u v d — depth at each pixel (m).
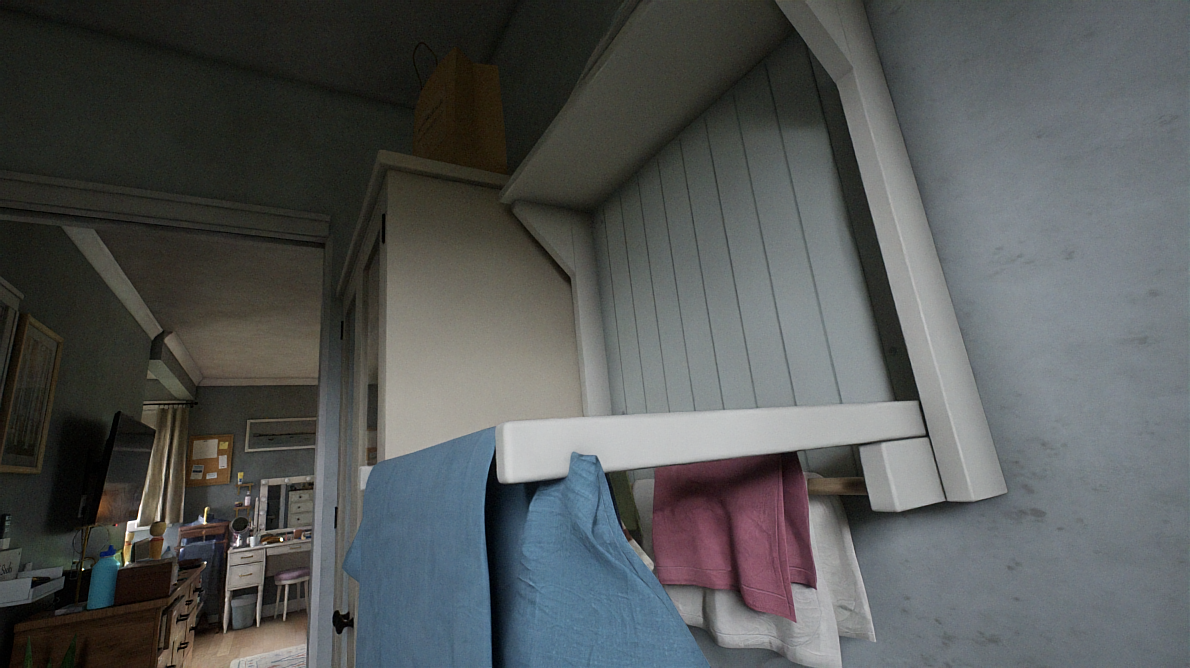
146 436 3.209
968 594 0.473
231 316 3.995
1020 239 0.453
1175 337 0.371
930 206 0.519
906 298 0.474
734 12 0.622
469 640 0.285
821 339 0.603
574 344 1.065
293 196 1.658
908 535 0.520
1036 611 0.430
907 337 0.471
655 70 0.703
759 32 0.656
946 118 0.510
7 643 2.110
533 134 1.402
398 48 1.678
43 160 1.368
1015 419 0.449
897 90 0.554
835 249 0.593
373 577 0.574
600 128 0.814
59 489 2.523
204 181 1.543
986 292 0.473
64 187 1.364
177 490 5.486
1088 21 0.422
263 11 1.502
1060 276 0.428
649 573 0.270
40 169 1.360
